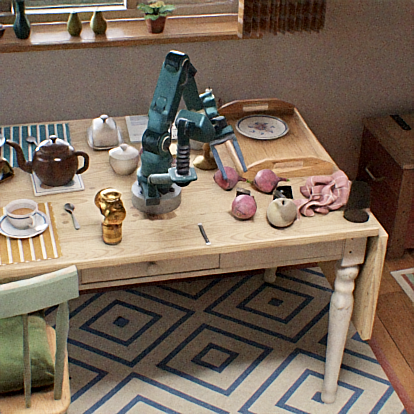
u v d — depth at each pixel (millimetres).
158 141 2351
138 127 2899
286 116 3008
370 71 3608
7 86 3258
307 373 2968
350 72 3588
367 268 2544
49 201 2483
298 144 2826
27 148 2754
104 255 2257
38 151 2502
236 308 3266
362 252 2512
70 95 3340
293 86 3558
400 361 3045
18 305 1894
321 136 3722
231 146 2740
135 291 3338
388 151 3449
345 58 3547
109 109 3412
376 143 3582
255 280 3424
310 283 3420
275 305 3289
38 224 2355
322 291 3377
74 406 2799
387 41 3551
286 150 2786
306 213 2440
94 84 3340
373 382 2940
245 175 2608
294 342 3107
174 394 2861
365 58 3569
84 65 3288
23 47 3169
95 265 2252
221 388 2891
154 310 3240
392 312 3284
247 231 2379
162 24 3292
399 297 3367
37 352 2252
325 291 3377
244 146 2801
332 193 2488
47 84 3293
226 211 2466
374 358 3046
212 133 1977
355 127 3740
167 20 3446
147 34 3301
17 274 2209
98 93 3364
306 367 2994
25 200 2355
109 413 2777
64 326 2011
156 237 2339
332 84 3598
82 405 2804
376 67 3604
